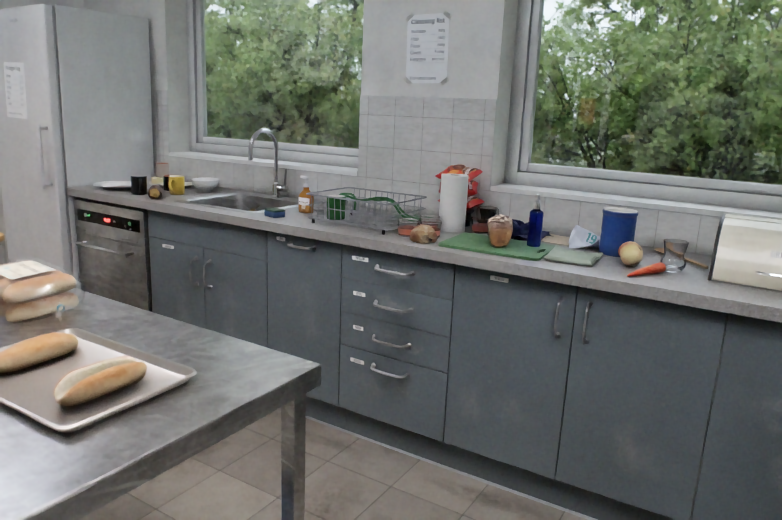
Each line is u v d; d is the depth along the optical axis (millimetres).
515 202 2684
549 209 2611
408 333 2403
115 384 1050
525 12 2677
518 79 2746
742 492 1861
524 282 2116
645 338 1936
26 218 3551
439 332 2329
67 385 1022
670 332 1893
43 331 1338
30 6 3179
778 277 1858
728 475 1874
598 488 2104
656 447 1976
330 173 3183
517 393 2203
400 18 2825
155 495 2248
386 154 2982
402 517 2189
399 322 2416
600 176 2651
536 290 2098
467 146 2755
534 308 2113
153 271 3162
